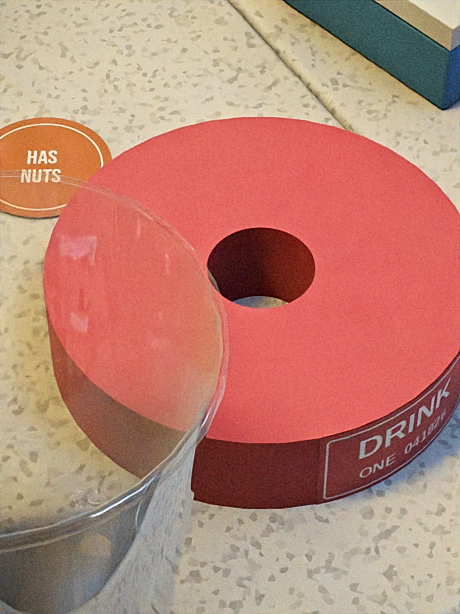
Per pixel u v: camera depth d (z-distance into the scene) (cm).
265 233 44.8
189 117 50.8
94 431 43.0
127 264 43.8
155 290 43.3
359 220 44.8
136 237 44.4
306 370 41.7
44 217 48.2
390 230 44.5
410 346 42.1
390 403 41.1
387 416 40.9
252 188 45.5
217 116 50.8
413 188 45.5
